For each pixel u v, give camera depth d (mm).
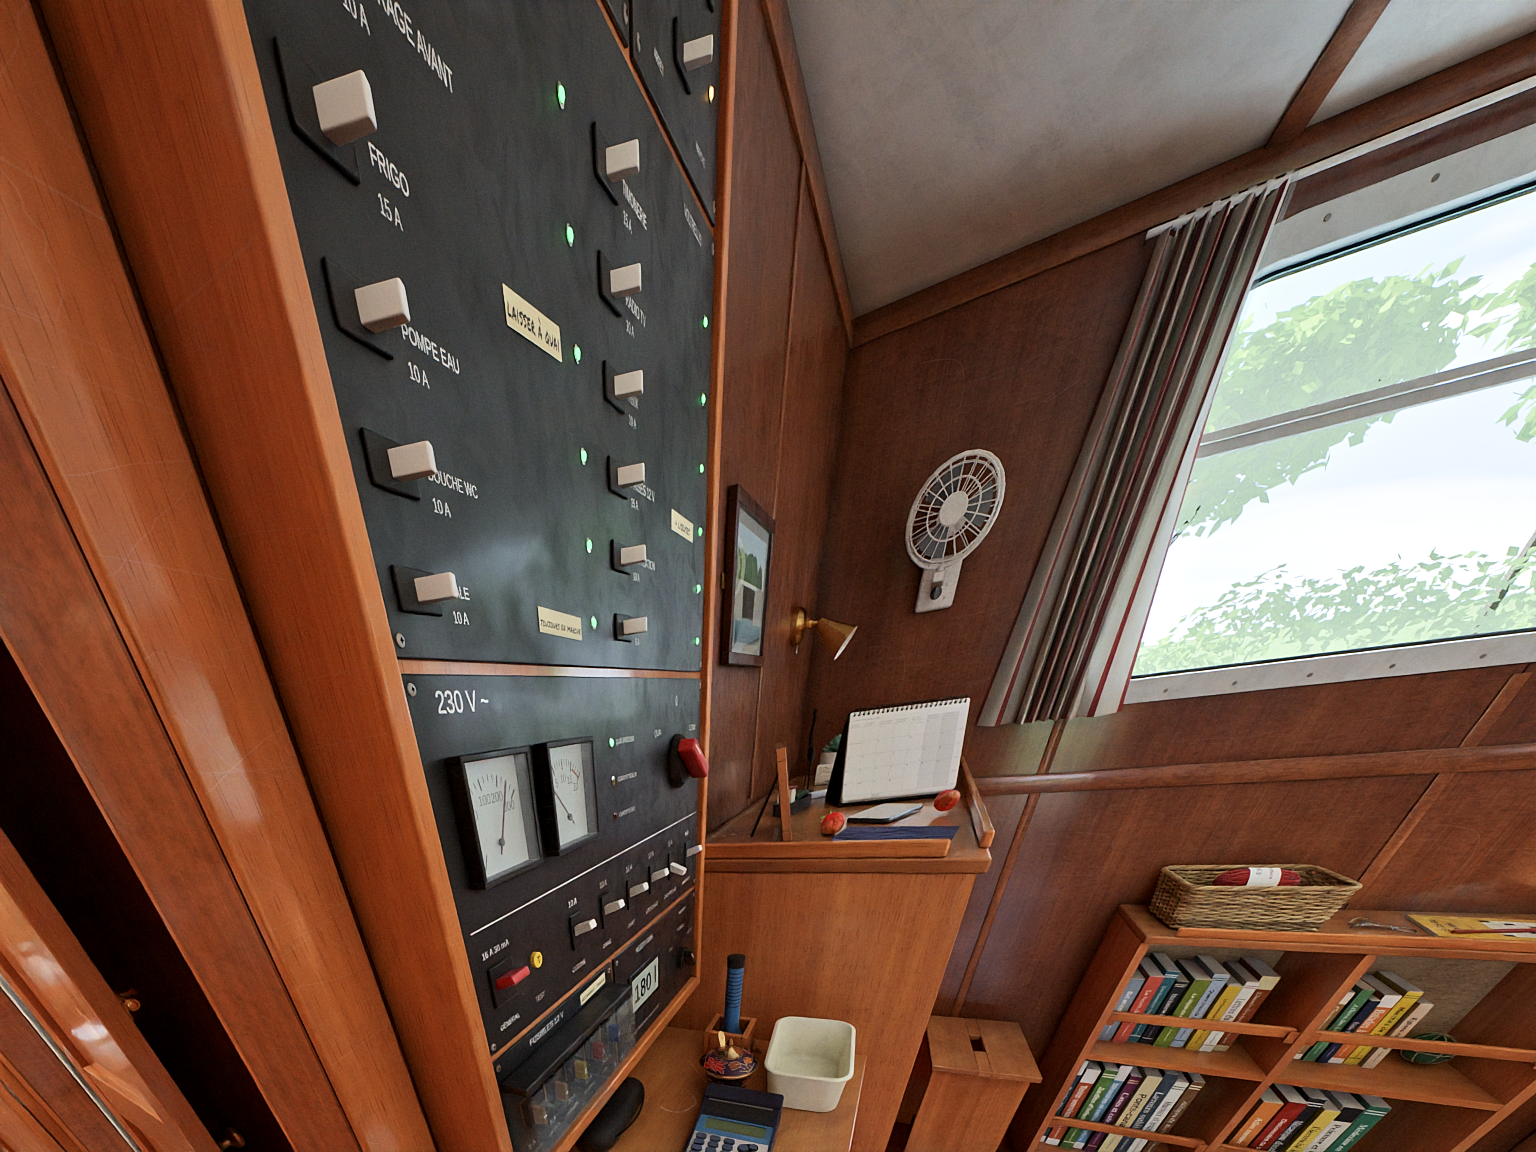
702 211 428
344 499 222
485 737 333
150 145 184
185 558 235
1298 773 1180
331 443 214
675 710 576
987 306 1048
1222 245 886
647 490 437
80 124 191
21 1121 1264
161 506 224
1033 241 985
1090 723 1287
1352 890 1102
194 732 251
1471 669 1020
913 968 767
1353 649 1087
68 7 174
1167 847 1342
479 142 249
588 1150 665
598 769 461
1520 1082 1129
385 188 218
